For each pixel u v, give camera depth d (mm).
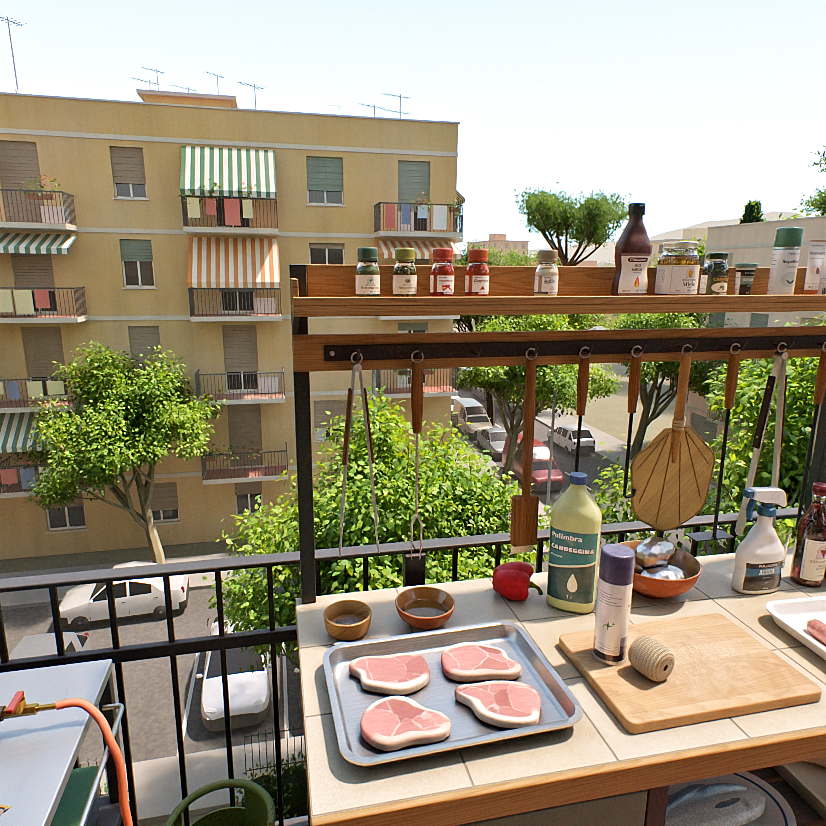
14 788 934
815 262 1301
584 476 1220
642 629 1175
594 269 1261
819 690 1012
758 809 1190
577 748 909
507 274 1223
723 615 1226
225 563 1339
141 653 1349
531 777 858
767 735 941
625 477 1334
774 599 1326
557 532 1242
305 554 1266
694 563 1344
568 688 993
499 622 1176
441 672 1073
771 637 1189
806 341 1389
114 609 1323
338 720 919
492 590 1351
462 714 972
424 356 1204
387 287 1178
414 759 877
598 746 913
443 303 1086
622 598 1038
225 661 1405
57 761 984
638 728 935
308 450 1217
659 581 1256
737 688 1013
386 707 960
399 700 976
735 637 1153
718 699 987
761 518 1325
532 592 1344
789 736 937
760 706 985
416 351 1172
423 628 1183
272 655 1428
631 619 1244
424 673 1040
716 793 1209
